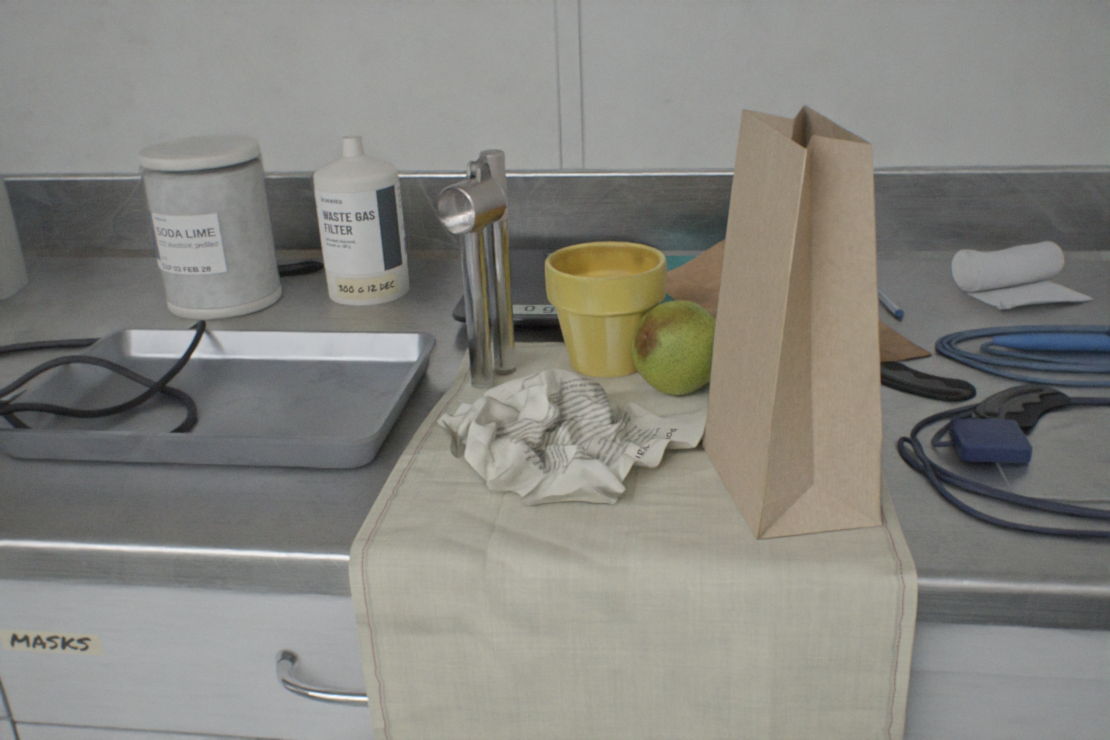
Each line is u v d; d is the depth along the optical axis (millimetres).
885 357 895
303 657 736
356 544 659
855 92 1106
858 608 614
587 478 690
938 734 703
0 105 1234
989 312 990
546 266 859
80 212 1256
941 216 1128
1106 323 954
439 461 756
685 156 1156
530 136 1169
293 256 1237
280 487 731
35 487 744
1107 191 1096
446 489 718
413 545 655
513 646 656
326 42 1155
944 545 635
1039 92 1083
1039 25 1057
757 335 633
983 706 689
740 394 668
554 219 1185
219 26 1163
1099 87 1073
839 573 614
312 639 729
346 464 745
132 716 781
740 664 640
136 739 791
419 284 1129
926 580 609
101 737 795
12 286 1138
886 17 1072
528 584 638
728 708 655
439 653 668
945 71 1086
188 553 669
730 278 687
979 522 657
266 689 753
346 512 697
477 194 795
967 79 1086
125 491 734
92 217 1257
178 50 1180
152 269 1215
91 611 744
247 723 769
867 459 636
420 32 1137
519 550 646
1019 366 870
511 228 1196
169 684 763
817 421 640
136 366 940
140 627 744
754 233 635
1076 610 602
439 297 1088
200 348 943
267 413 839
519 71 1141
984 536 643
